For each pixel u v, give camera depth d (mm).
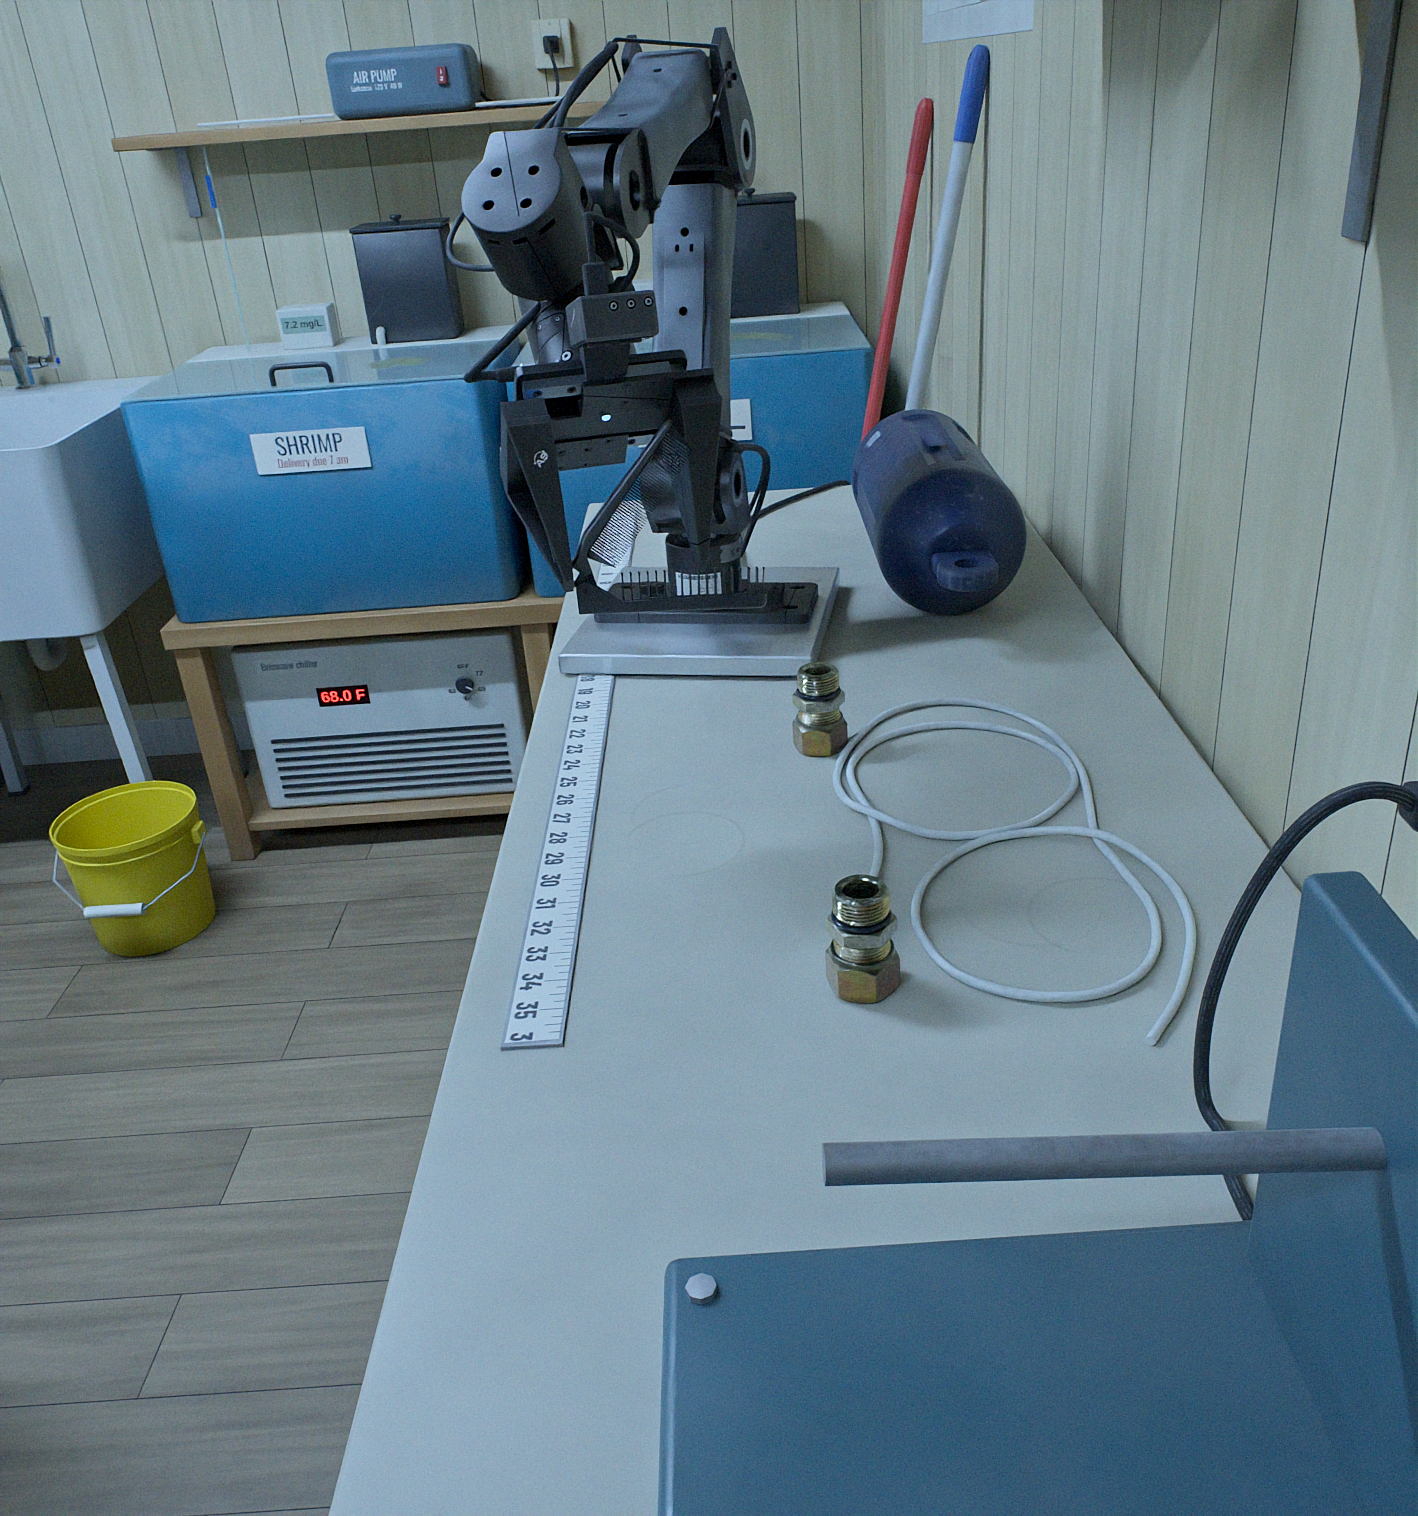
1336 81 679
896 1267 504
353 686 2546
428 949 2340
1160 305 971
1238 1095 615
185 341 2707
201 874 2416
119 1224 1809
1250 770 859
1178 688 989
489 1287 546
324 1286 1691
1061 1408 447
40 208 2589
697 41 2485
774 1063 657
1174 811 845
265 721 2575
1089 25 1100
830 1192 579
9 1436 1528
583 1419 489
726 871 817
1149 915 739
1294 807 793
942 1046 660
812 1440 443
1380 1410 390
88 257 2631
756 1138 611
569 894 801
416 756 2617
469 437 2297
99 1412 1548
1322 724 747
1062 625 1127
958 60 1666
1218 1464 426
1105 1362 462
